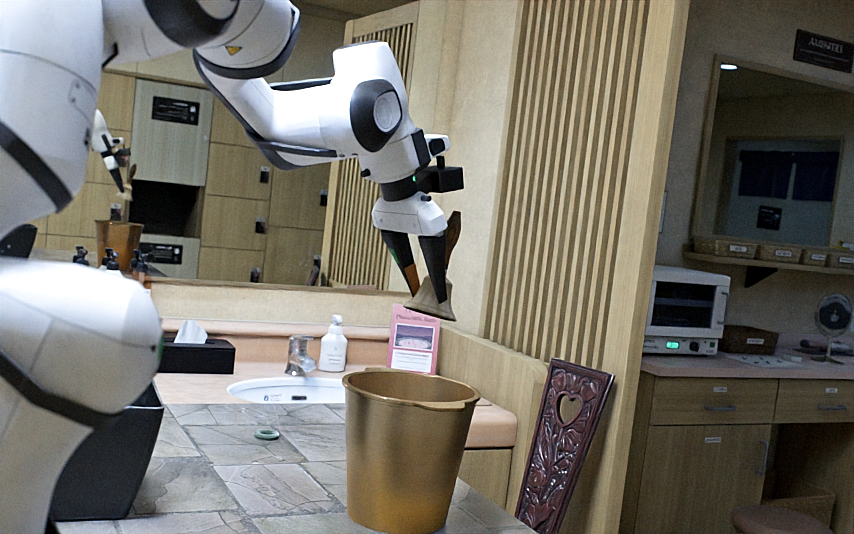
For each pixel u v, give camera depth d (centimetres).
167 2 73.8
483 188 280.2
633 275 213.5
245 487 142.7
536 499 217.4
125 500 123.2
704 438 310.3
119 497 122.8
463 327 285.8
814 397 332.5
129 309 64.1
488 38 283.5
